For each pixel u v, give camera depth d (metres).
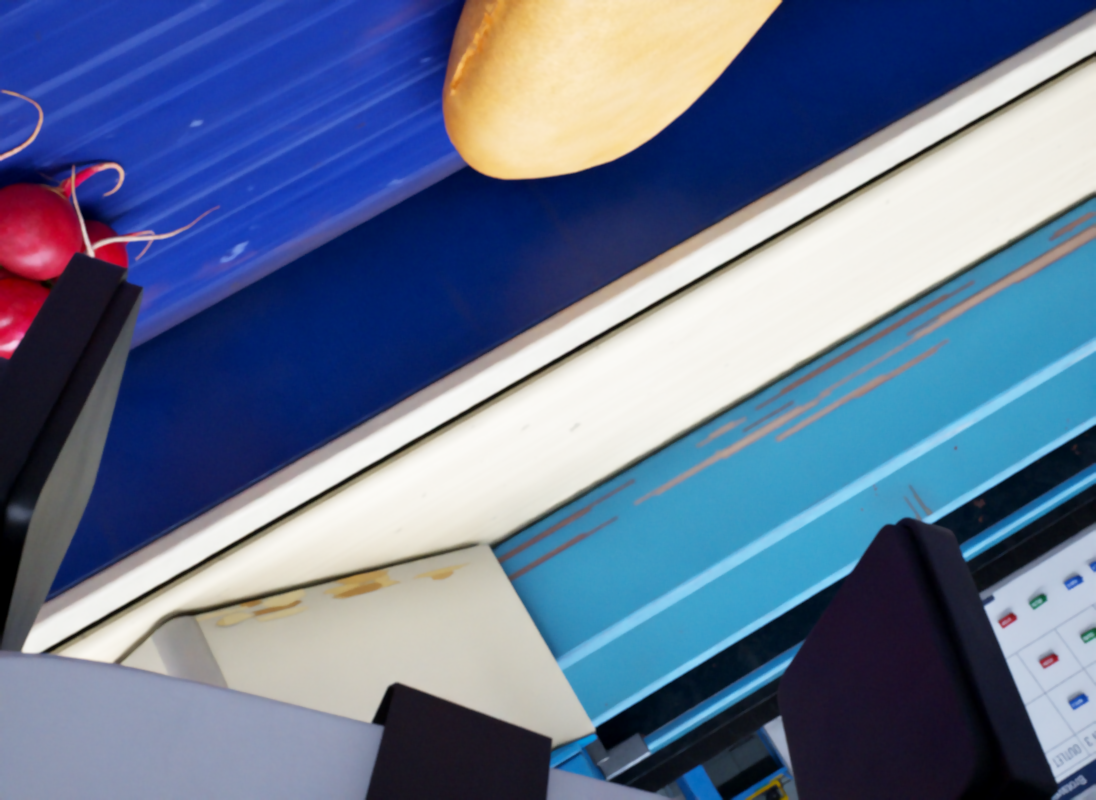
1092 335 0.978
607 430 0.894
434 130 0.719
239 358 0.743
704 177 0.757
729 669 1.673
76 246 0.582
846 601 0.157
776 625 1.687
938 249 0.942
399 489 0.786
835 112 0.765
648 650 1.262
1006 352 0.980
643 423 0.921
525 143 0.631
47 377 0.114
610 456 0.944
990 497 1.721
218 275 0.727
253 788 0.074
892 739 0.138
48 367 0.115
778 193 0.746
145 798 0.071
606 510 0.964
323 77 0.636
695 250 0.739
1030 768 0.123
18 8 0.510
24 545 0.106
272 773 0.076
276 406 0.730
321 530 0.776
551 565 0.953
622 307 0.743
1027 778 0.122
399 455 0.749
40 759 0.071
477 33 0.592
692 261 0.740
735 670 1.672
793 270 0.826
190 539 0.706
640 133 0.671
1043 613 5.816
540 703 0.880
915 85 0.766
